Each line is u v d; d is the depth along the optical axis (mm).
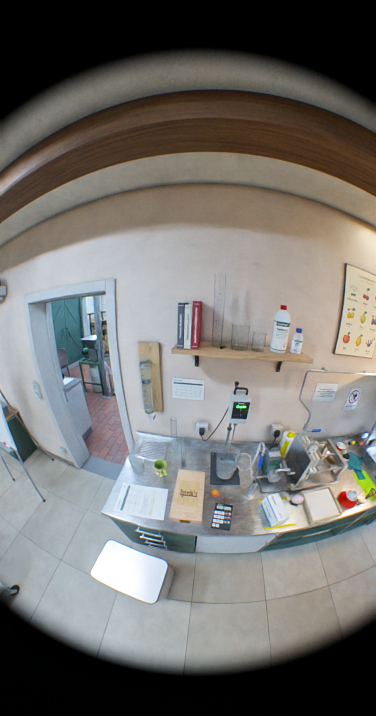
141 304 955
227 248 816
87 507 1210
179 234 805
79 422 2068
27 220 653
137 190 705
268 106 152
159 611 454
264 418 1151
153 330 1003
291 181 539
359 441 1089
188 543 769
